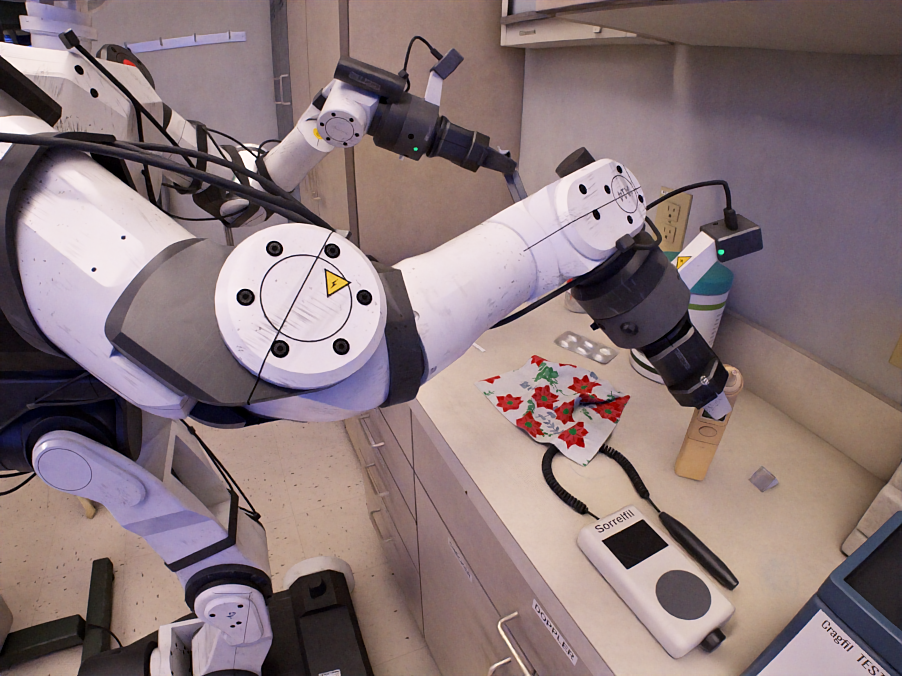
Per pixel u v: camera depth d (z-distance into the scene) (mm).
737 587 398
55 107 234
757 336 658
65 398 431
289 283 199
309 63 1152
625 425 618
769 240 625
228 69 1838
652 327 390
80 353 186
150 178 413
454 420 624
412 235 1132
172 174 644
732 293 705
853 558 235
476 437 596
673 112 720
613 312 391
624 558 406
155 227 200
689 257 396
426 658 1142
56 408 453
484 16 946
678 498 503
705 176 700
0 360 361
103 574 1194
